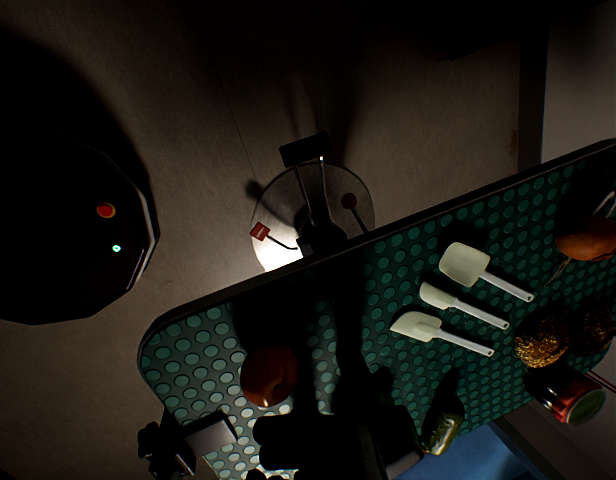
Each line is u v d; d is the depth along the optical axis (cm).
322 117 107.6
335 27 98.4
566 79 106.6
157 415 135.8
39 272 78.7
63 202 74.4
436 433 51.7
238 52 94.0
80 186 74.0
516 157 135.9
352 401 36.0
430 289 41.8
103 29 83.8
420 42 107.1
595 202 45.5
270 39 94.9
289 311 38.4
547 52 109.2
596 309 53.6
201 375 38.4
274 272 37.9
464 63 114.0
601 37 93.3
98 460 136.3
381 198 125.6
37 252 76.8
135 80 89.8
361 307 41.2
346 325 41.7
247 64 95.8
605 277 53.3
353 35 100.7
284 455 14.6
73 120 89.4
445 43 109.5
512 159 135.7
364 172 119.4
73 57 84.3
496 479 246.9
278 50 96.6
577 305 54.1
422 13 103.8
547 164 43.3
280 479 14.4
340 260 37.6
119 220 79.2
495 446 226.6
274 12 92.6
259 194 111.7
